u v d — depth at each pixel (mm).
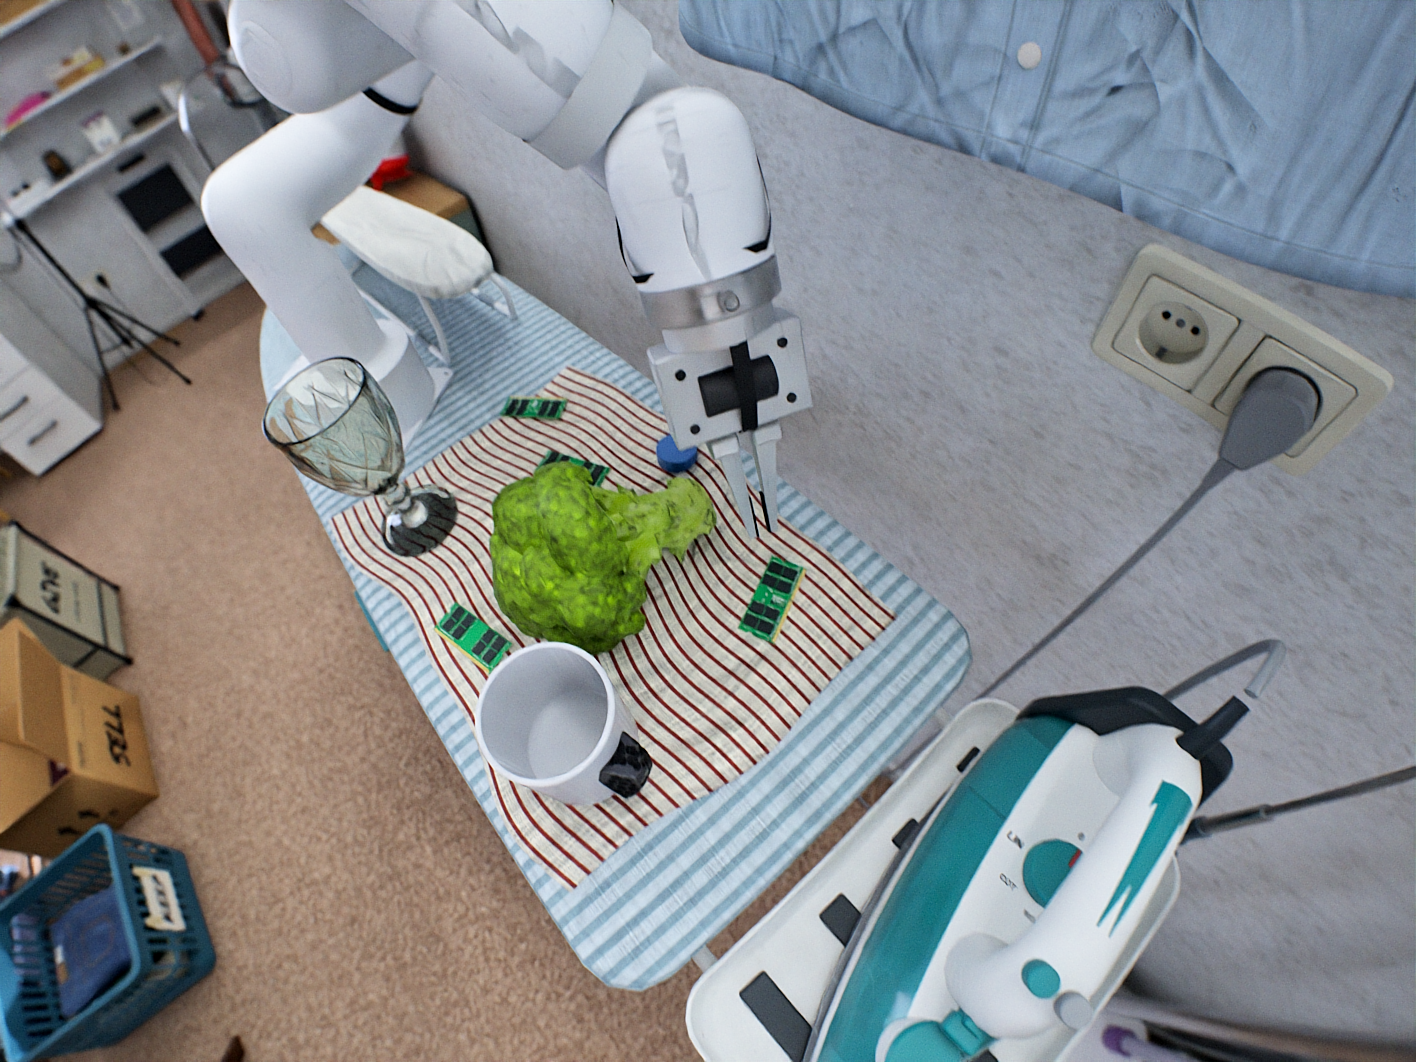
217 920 1155
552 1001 1011
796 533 465
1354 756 315
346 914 1139
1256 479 298
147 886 1059
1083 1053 660
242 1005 1052
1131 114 185
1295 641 323
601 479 523
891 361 504
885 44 237
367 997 1046
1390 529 239
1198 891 540
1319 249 153
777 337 311
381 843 1213
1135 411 345
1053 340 366
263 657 1519
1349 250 146
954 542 582
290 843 1236
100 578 1677
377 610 488
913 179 375
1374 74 109
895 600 423
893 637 409
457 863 1172
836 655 407
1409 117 108
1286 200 153
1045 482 443
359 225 669
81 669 1488
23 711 1033
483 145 869
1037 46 194
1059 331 358
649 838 363
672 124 234
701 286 271
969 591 608
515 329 669
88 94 1868
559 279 971
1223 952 550
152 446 2147
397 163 1056
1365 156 125
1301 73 127
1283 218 158
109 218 2213
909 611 417
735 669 414
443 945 1087
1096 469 396
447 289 554
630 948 329
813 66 275
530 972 1043
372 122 421
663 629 439
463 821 1218
